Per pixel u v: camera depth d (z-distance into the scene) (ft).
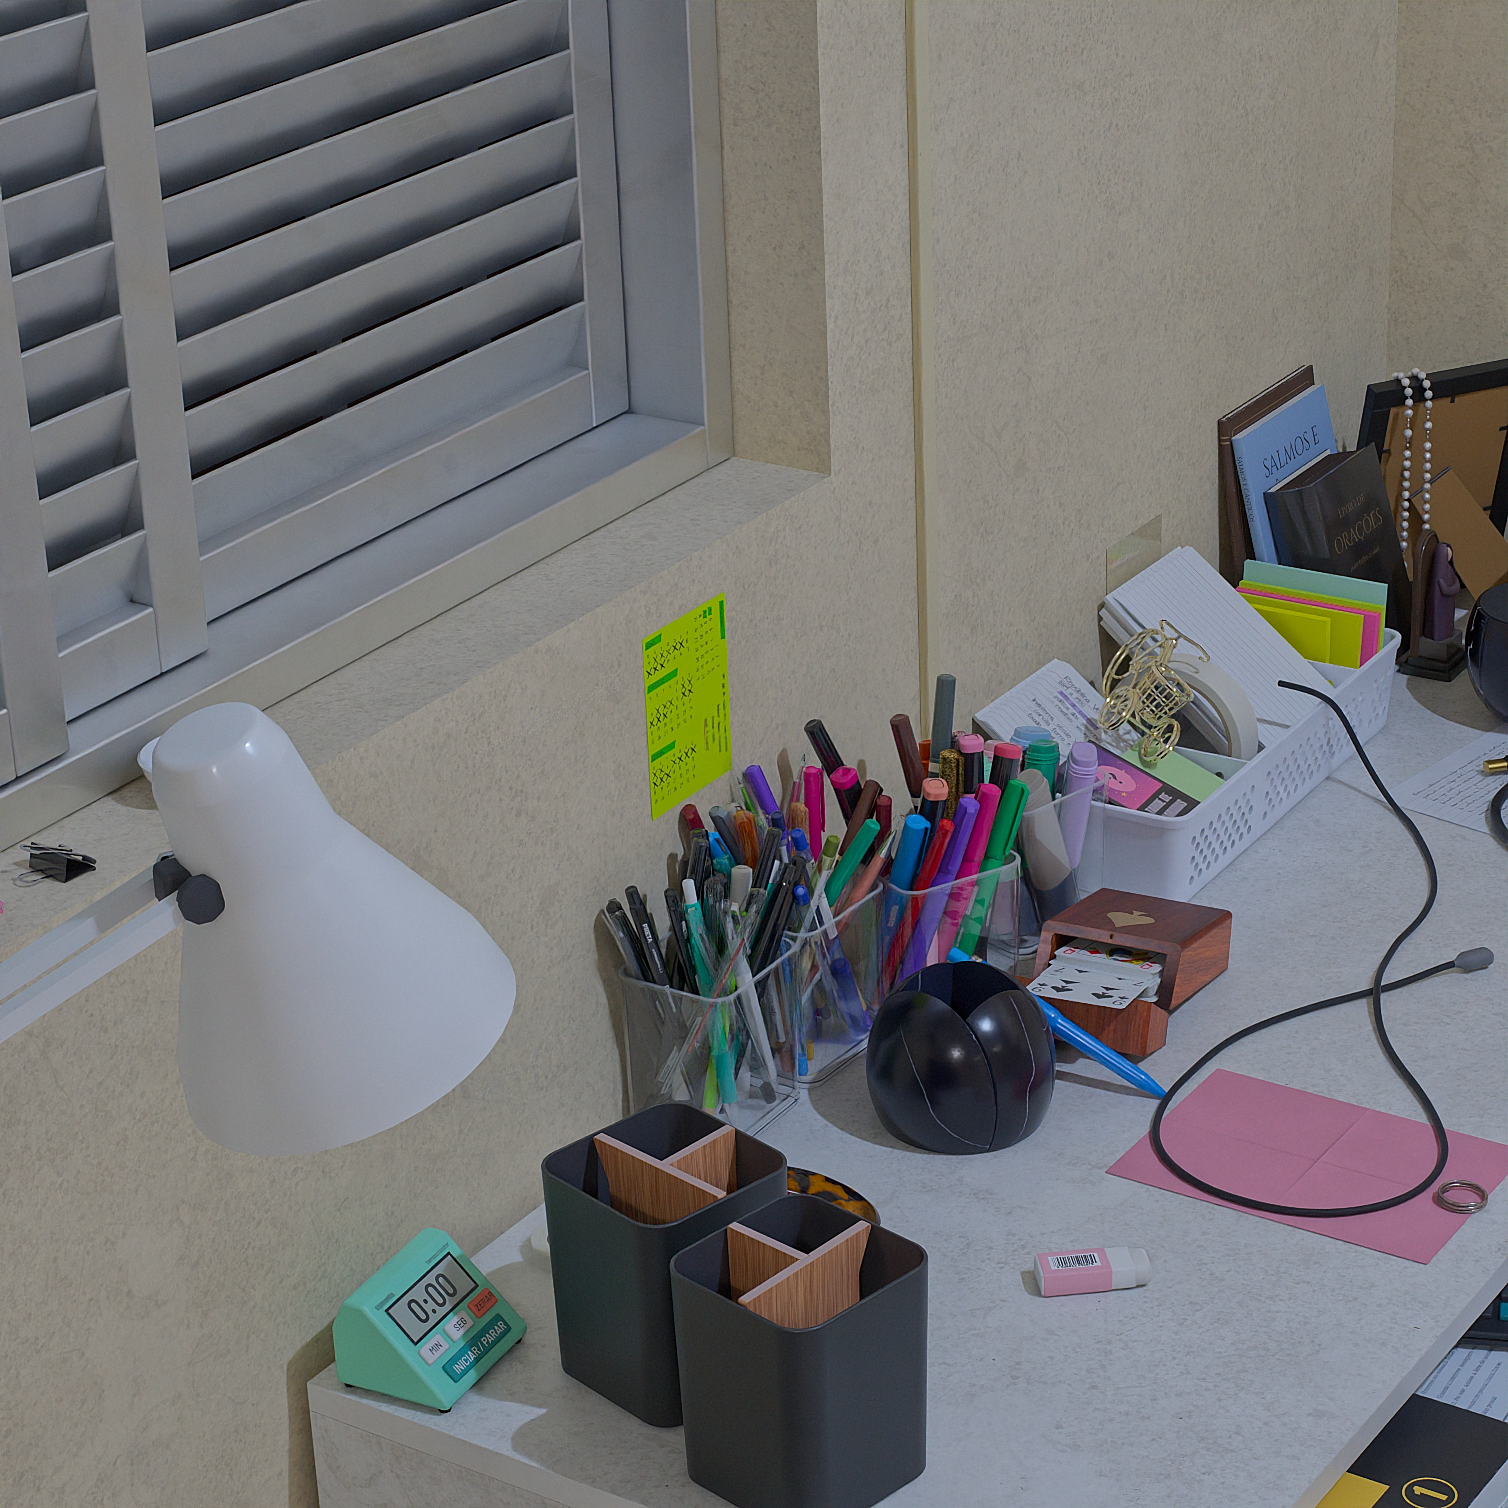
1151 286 7.584
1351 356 8.486
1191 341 7.787
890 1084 6.375
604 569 6.300
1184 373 7.789
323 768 5.616
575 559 6.348
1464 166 8.372
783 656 6.666
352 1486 5.864
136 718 5.572
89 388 5.513
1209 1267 6.038
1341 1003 6.836
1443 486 8.406
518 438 6.494
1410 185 8.462
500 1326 5.861
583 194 6.512
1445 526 8.430
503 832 6.045
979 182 6.917
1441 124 8.366
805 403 6.655
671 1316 5.591
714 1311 5.358
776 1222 5.589
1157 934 6.771
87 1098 5.311
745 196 6.564
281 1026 4.404
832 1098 6.587
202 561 5.856
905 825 6.565
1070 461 7.439
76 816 5.474
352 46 5.977
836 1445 5.366
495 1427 5.702
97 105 5.358
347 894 4.415
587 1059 6.388
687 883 6.306
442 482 6.336
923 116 6.658
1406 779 7.708
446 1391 5.732
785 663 6.677
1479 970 6.933
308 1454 5.933
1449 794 7.628
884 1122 6.446
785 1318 5.401
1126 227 7.442
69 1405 5.412
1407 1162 6.309
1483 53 8.249
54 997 4.336
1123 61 7.294
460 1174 6.135
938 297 6.875
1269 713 7.652
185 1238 5.561
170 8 5.584
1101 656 7.726
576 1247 5.674
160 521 5.640
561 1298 5.756
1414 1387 5.782
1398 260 8.547
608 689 6.218
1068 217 7.232
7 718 5.335
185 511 5.684
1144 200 7.484
